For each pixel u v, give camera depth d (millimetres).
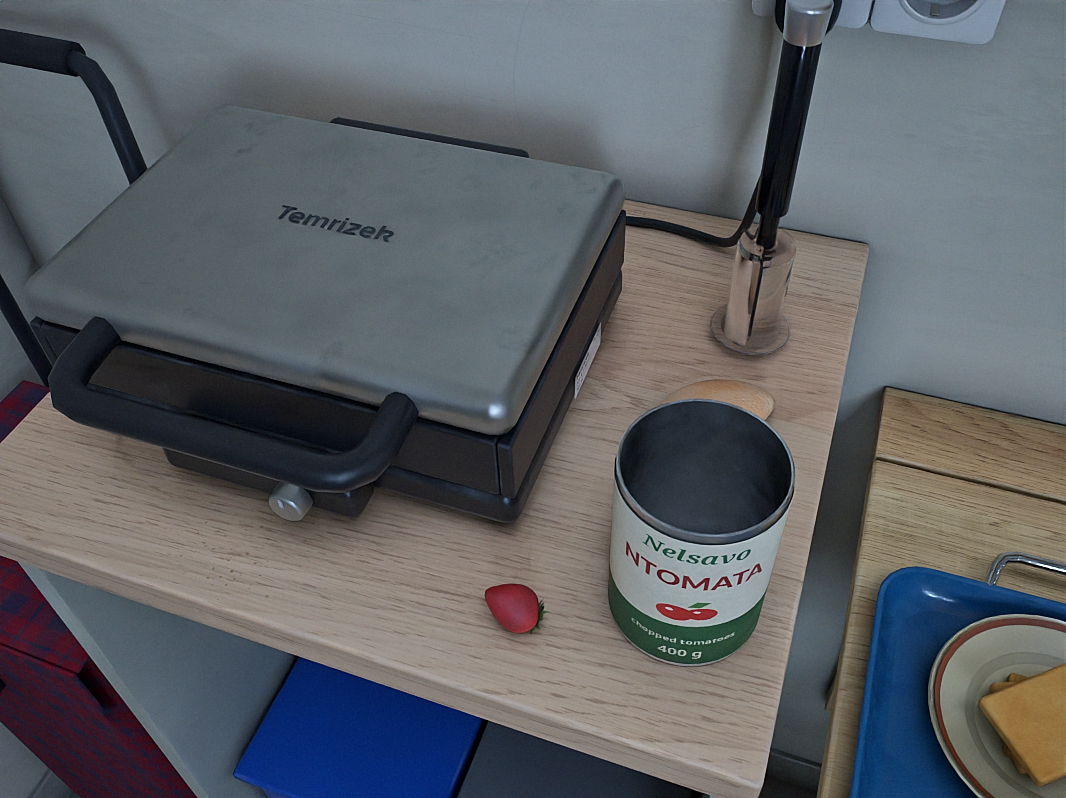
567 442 552
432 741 896
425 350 458
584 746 450
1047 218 612
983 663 579
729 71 616
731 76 618
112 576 504
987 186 611
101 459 554
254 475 506
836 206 658
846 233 670
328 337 466
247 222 531
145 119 829
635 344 605
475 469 471
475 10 647
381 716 914
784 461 409
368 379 453
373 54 701
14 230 1003
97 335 487
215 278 499
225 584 494
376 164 566
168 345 487
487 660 461
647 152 680
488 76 680
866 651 600
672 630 431
